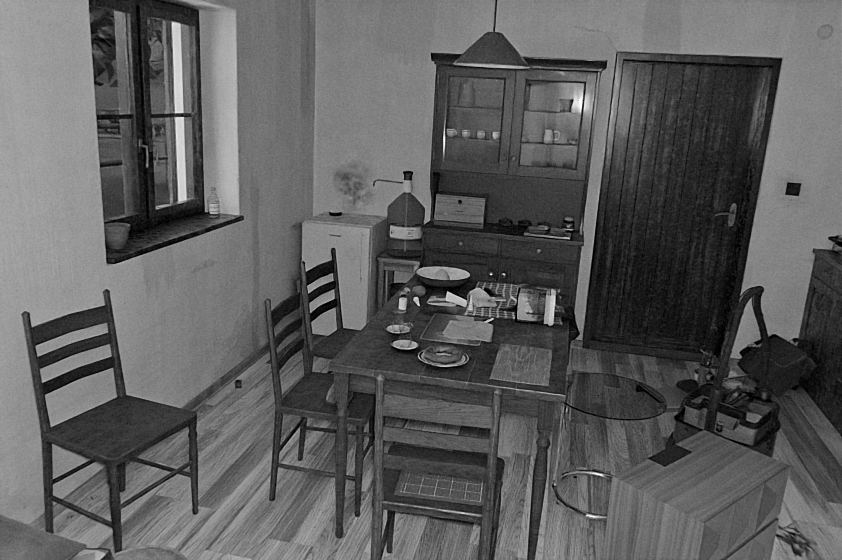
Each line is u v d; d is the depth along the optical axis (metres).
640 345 5.113
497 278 4.635
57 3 2.506
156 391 3.402
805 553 2.810
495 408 2.025
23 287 2.488
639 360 4.855
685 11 4.387
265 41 4.163
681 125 4.696
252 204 4.217
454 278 3.714
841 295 4.046
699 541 2.123
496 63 2.689
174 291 3.465
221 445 3.403
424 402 2.058
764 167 4.504
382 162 5.037
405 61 4.830
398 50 4.823
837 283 4.120
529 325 3.076
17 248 2.441
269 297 4.614
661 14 4.420
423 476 2.367
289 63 4.536
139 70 3.358
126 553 2.347
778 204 4.538
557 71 4.380
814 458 3.596
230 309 4.082
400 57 4.831
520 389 2.386
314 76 4.981
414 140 4.948
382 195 5.097
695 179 4.758
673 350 5.094
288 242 4.835
